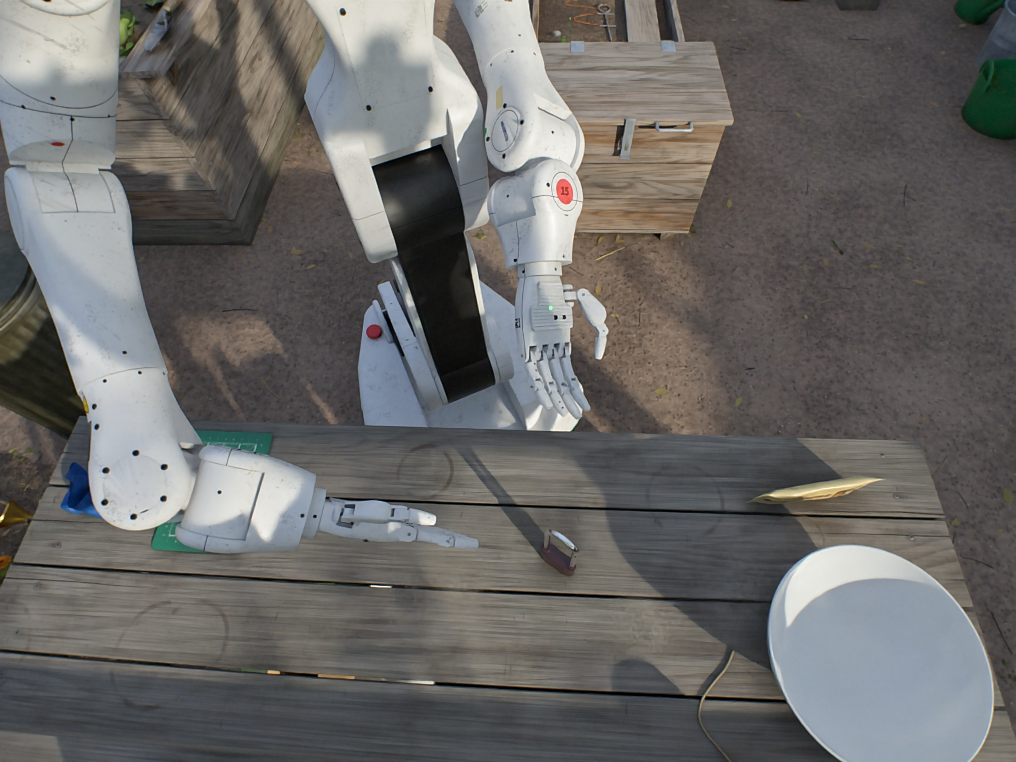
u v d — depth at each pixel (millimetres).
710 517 730
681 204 1872
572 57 1744
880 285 1882
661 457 775
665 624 668
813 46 2605
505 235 636
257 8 2082
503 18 645
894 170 2161
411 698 640
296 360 1829
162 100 1578
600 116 1589
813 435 1620
